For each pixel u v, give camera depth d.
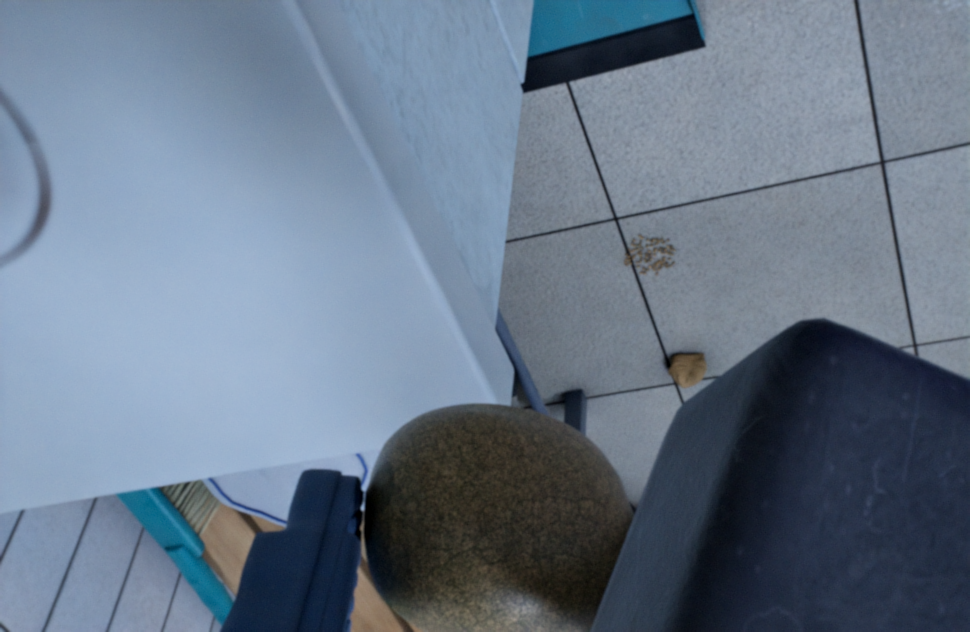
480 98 0.507
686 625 0.064
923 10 1.316
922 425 0.067
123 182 0.380
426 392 0.434
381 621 1.386
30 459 0.480
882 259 1.550
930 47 1.345
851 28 1.336
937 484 0.067
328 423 0.451
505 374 0.451
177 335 0.425
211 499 1.239
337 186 0.373
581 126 1.451
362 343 0.420
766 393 0.068
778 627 0.063
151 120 0.363
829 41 1.349
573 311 1.658
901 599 0.065
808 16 1.330
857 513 0.066
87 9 0.339
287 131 0.361
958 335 1.627
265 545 0.203
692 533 0.068
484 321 0.439
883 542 0.065
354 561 0.205
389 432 0.451
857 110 1.405
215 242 0.394
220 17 0.337
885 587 0.065
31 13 0.342
